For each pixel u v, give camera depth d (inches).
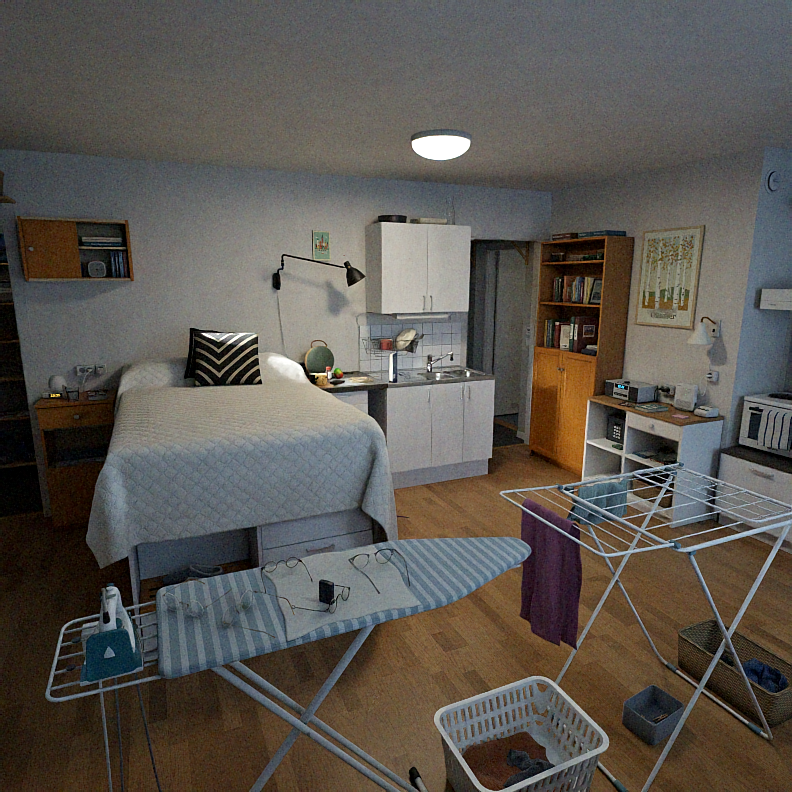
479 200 194.33
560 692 78.85
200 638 48.63
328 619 51.30
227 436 97.01
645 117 111.39
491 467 199.61
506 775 74.33
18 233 142.65
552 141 130.69
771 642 103.24
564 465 196.98
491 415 185.53
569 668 96.31
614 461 185.00
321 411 111.85
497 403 272.80
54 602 115.97
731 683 87.17
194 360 145.47
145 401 122.50
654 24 70.87
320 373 163.47
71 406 142.07
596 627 107.68
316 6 66.24
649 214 167.38
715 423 149.64
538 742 80.69
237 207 162.73
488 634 105.54
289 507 101.41
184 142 131.77
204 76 89.04
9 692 90.66
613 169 163.73
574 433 188.47
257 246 167.12
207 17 69.03
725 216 145.72
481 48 78.24
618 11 67.45
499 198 197.39
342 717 85.50
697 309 155.43
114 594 46.62
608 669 96.06
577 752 75.50
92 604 115.25
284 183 166.78
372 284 177.83
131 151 141.02
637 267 173.12
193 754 78.83
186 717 85.49
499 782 72.91
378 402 174.81
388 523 103.77
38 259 137.79
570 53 79.95
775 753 79.03
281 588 56.45
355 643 59.30
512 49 78.57
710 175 148.56
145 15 68.51
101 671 43.53
